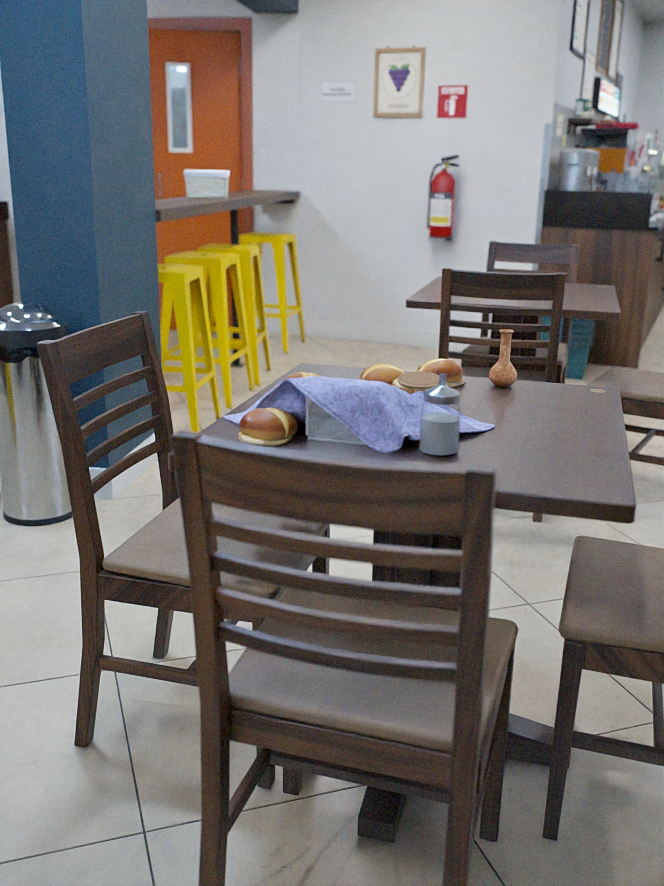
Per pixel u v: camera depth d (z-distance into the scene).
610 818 1.758
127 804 1.768
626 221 5.488
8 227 6.755
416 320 6.236
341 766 1.548
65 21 2.866
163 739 1.969
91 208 3.036
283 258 5.831
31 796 1.785
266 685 1.369
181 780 1.840
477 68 5.619
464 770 1.209
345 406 1.575
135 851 1.649
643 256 5.513
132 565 1.768
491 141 5.706
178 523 1.971
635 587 1.715
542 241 5.730
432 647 1.487
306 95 6.109
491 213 5.830
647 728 2.043
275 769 1.879
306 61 6.045
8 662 2.255
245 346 4.886
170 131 6.203
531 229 5.756
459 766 1.209
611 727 2.044
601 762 1.923
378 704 1.327
